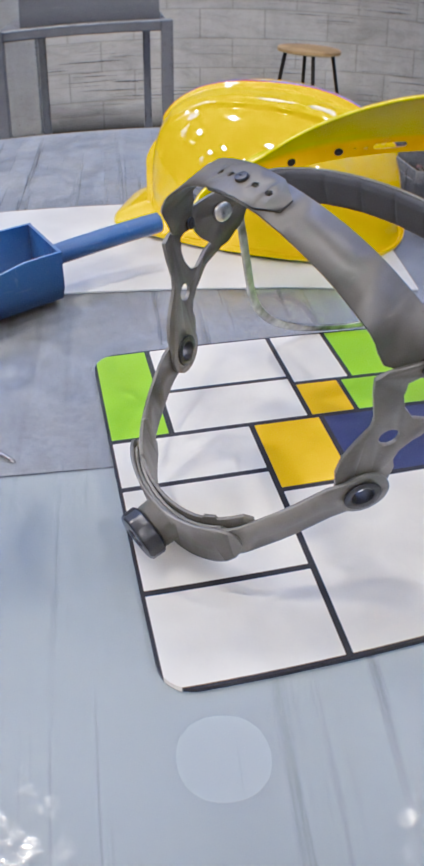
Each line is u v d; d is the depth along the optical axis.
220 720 0.301
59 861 0.250
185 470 0.420
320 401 0.470
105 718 0.302
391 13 3.757
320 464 0.423
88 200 0.766
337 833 0.258
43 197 0.779
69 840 0.257
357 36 3.865
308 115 0.578
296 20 3.785
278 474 0.416
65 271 0.623
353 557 0.367
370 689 0.311
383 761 0.282
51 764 0.284
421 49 3.923
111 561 0.372
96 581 0.362
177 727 0.299
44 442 0.446
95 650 0.330
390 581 0.354
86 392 0.485
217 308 0.571
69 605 0.350
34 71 3.833
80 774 0.281
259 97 0.590
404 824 0.258
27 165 0.880
